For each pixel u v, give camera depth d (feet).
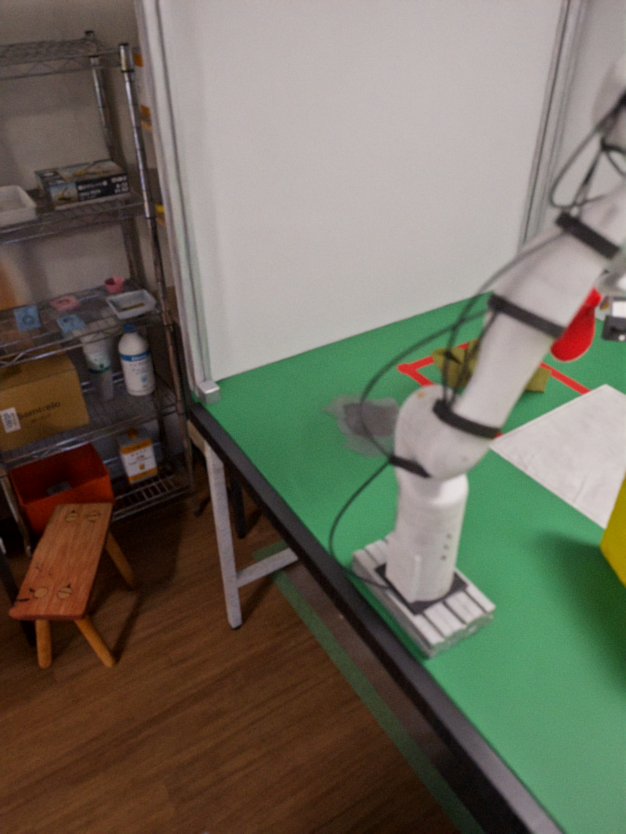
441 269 5.818
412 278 5.691
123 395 7.142
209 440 4.730
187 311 4.561
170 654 6.506
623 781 2.750
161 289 6.249
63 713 6.042
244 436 4.602
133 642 6.620
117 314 6.277
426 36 4.597
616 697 3.042
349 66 4.413
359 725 5.909
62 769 5.646
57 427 6.575
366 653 6.480
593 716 2.973
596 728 2.929
